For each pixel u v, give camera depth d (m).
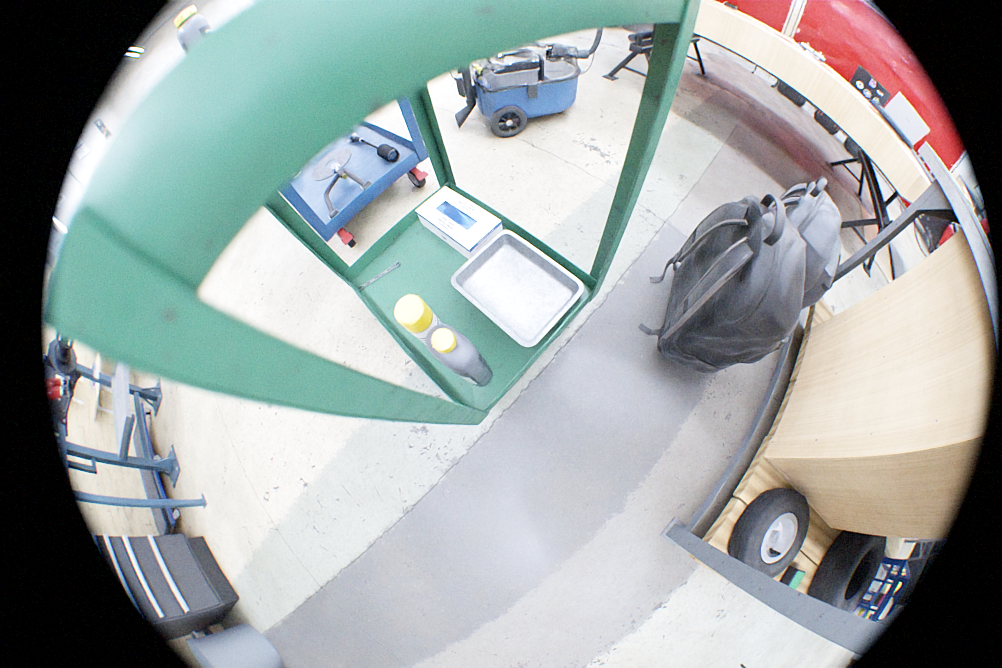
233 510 0.651
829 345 0.531
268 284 0.996
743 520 0.481
